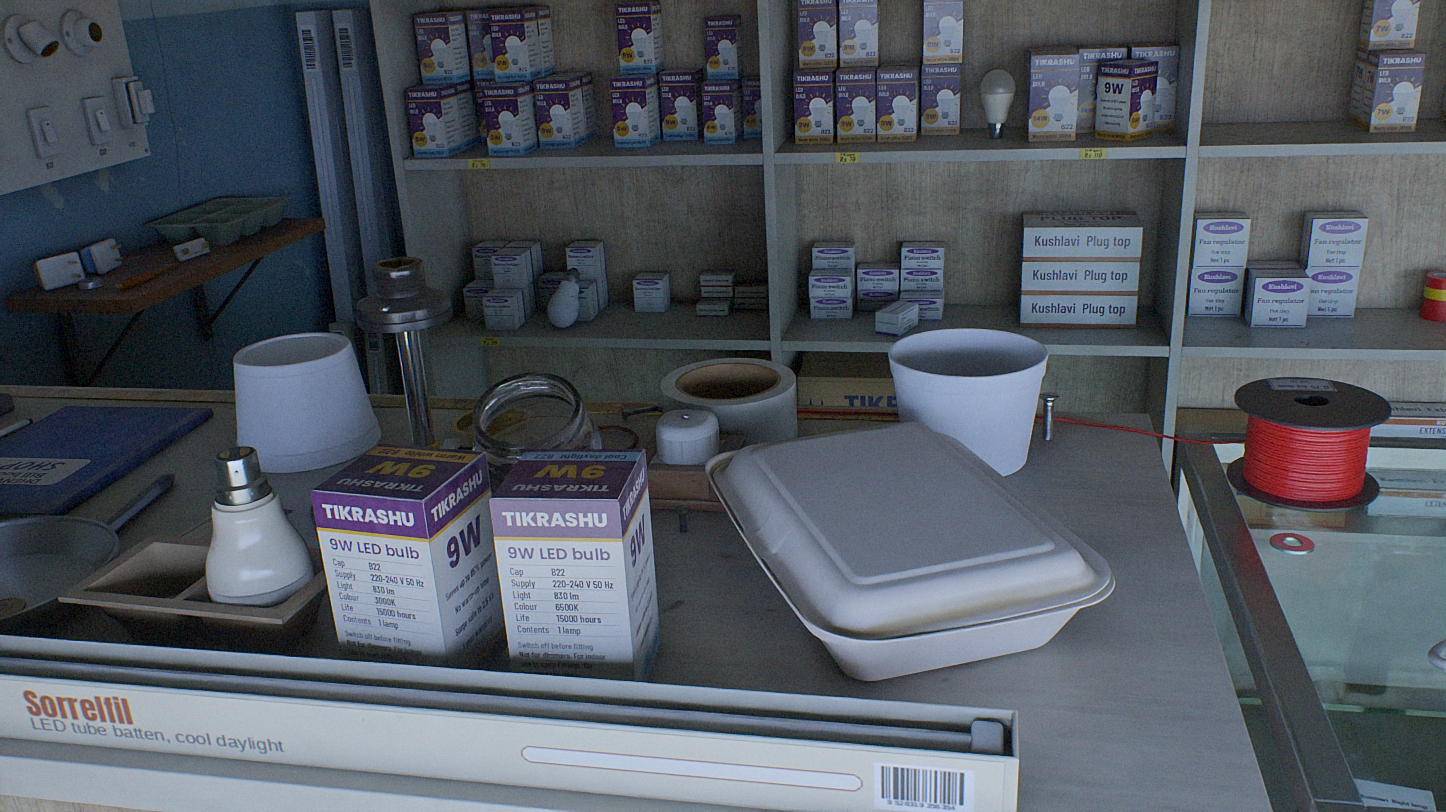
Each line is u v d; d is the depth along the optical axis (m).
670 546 0.789
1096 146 1.892
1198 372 2.208
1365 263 2.084
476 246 2.342
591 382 2.461
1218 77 2.026
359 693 0.589
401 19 2.102
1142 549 0.754
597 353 2.435
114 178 1.883
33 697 0.612
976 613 0.606
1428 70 1.960
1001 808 0.520
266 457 0.935
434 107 2.094
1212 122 2.052
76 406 1.079
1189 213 1.887
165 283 1.698
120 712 0.603
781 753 0.532
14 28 1.612
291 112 2.354
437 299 0.819
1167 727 0.586
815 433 0.957
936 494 0.696
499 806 0.558
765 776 0.538
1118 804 0.537
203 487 0.918
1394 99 1.857
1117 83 1.903
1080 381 2.258
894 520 0.668
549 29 2.199
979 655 0.640
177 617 0.687
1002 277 2.217
